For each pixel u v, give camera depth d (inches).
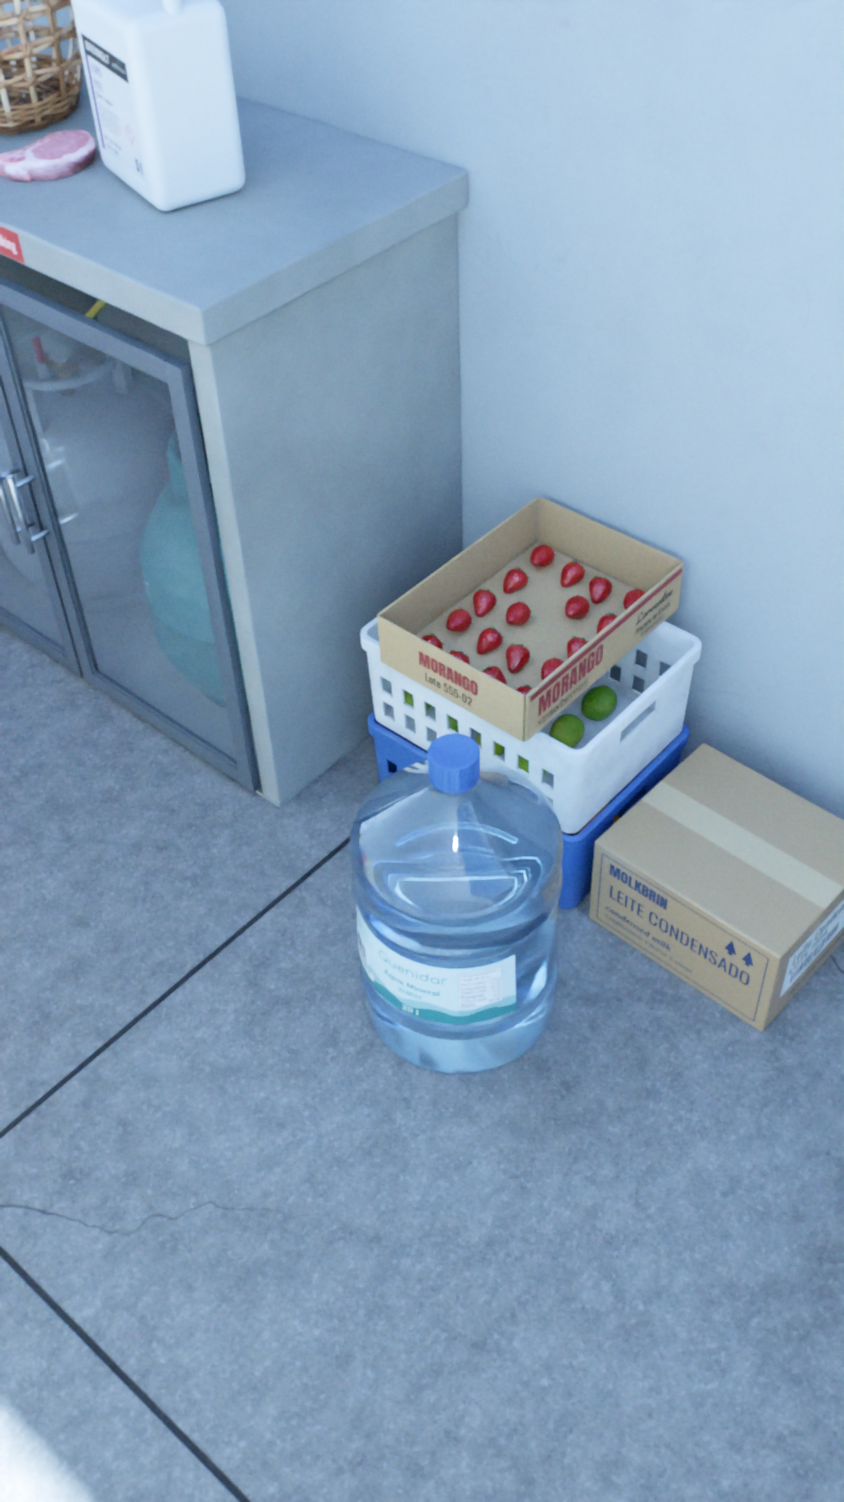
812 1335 63.54
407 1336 64.11
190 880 83.80
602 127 65.78
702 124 62.23
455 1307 64.98
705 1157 69.94
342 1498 59.35
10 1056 75.46
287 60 76.87
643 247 68.00
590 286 71.52
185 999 77.72
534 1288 65.50
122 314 101.76
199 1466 60.43
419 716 79.68
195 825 86.94
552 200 70.10
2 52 73.55
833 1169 69.26
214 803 88.22
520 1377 62.65
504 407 80.62
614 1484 59.39
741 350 67.52
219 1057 74.99
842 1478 59.26
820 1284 65.19
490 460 83.95
